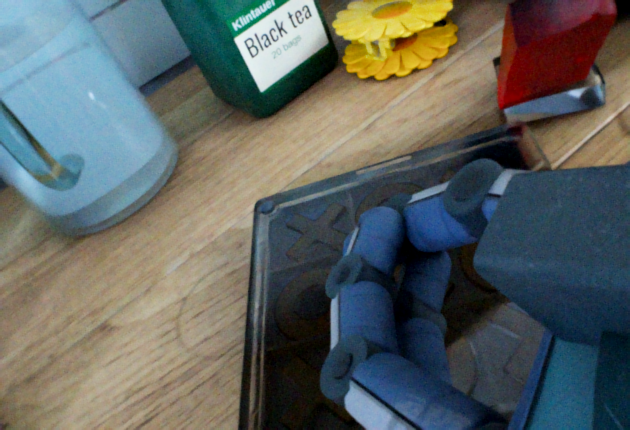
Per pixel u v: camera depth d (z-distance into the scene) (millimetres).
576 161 273
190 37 402
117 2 482
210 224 340
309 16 392
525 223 61
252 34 371
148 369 274
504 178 126
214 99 461
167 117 468
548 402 68
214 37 364
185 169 397
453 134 321
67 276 354
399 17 381
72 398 277
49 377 294
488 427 83
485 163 136
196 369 263
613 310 53
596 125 286
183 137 433
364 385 107
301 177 342
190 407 249
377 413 101
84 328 312
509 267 59
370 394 105
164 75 538
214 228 336
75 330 314
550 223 58
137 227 366
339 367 118
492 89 338
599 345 65
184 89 497
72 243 380
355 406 107
